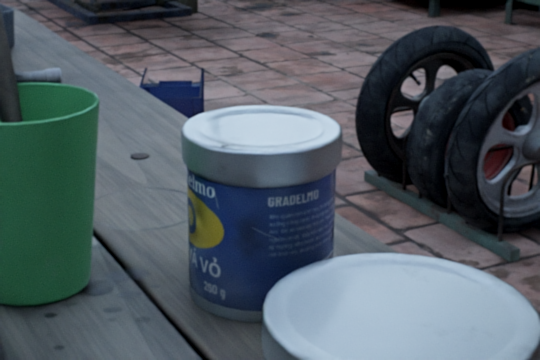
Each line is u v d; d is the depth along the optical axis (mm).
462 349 353
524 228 2399
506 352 348
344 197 2696
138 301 491
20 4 5636
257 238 456
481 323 371
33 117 516
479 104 2160
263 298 467
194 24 5086
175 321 475
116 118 804
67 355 440
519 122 2525
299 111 502
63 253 479
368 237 571
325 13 5420
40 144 448
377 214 2572
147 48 4517
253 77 3998
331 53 4450
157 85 3516
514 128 2530
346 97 3704
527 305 383
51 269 479
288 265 463
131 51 4453
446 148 2442
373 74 2538
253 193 448
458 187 2236
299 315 377
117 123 791
